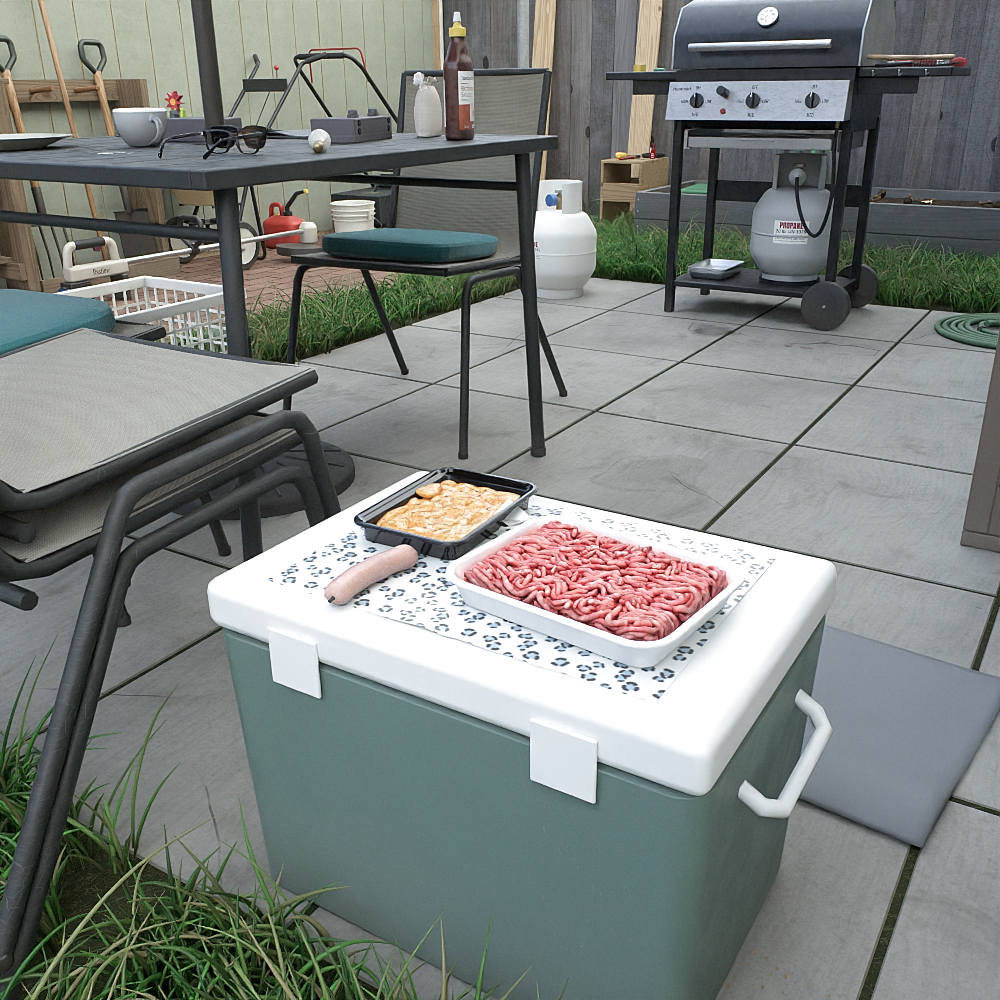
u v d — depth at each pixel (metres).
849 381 2.961
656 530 1.065
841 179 3.384
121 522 0.974
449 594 0.940
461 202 2.701
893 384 2.925
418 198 2.757
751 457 2.372
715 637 0.864
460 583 0.891
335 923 1.066
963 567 1.826
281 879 1.103
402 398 2.845
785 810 0.838
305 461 2.236
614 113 6.171
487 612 0.902
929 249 4.709
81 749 0.975
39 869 0.956
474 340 3.482
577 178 6.444
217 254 5.325
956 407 2.715
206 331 3.254
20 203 3.808
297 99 5.592
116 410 1.132
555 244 3.995
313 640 0.915
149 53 4.731
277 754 1.016
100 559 0.967
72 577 1.827
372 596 0.938
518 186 2.124
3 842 1.088
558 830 0.836
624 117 6.146
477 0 6.396
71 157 1.645
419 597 0.936
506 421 2.642
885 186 5.497
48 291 4.230
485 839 0.891
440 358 3.258
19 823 1.171
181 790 1.270
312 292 4.320
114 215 4.741
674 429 2.569
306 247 5.004
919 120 5.304
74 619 1.682
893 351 3.280
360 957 1.024
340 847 1.018
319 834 1.030
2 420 1.121
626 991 0.866
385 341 3.482
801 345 3.369
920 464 2.317
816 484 2.209
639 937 0.832
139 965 1.021
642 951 0.836
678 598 0.859
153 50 4.746
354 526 1.090
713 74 3.476
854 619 1.654
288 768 1.015
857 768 1.263
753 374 3.043
